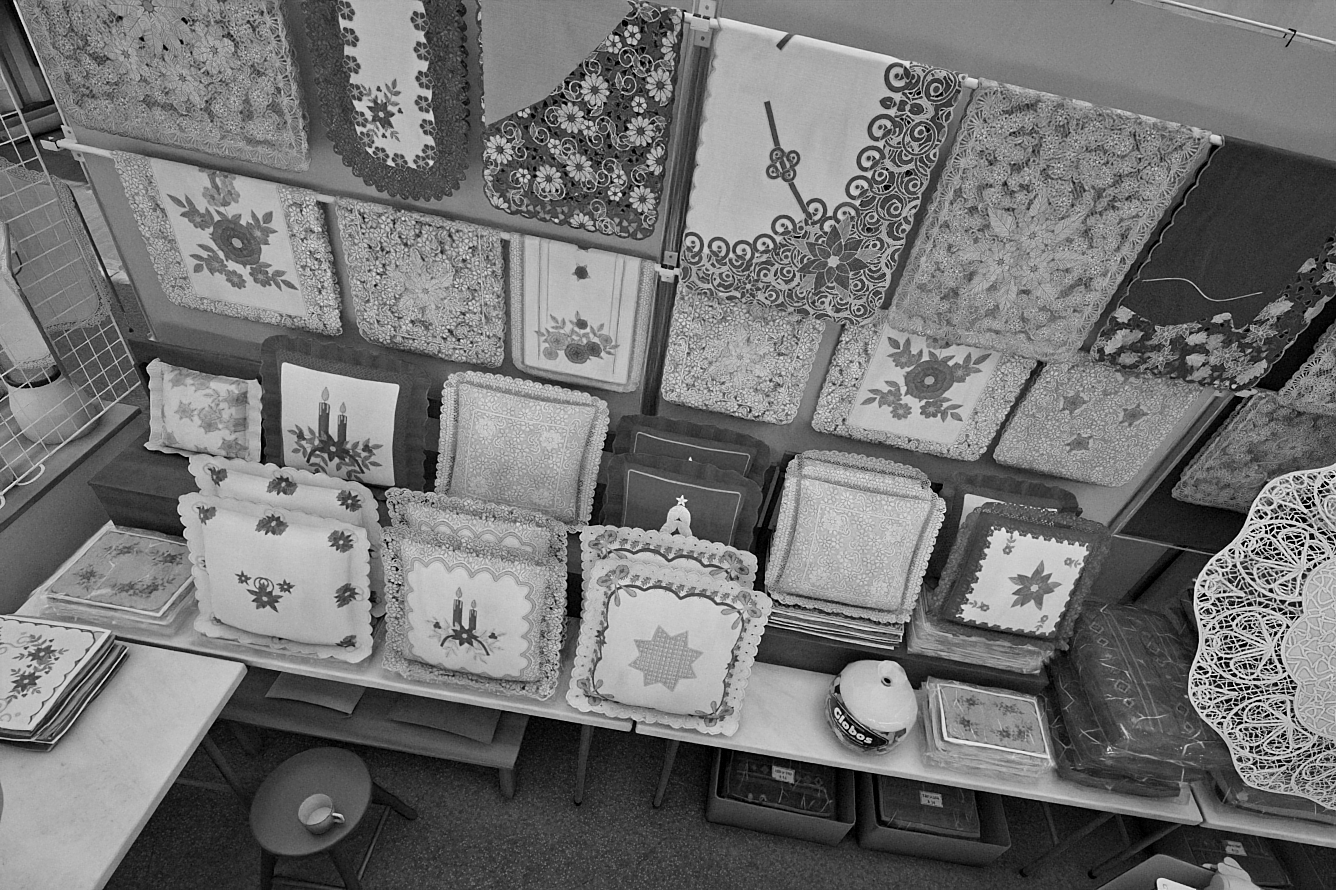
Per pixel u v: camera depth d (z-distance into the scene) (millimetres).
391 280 1731
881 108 1331
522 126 1411
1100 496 2065
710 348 1783
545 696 1823
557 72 1338
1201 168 1372
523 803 2327
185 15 1324
